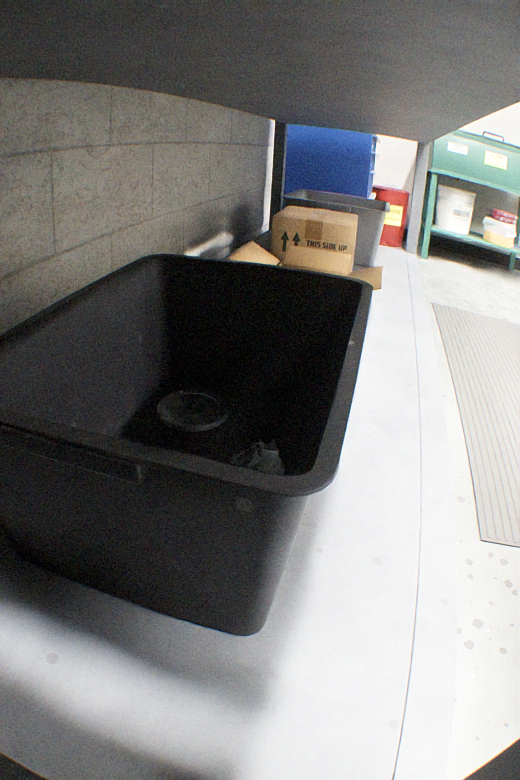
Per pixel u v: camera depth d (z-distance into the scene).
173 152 1.131
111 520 0.375
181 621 0.448
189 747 0.337
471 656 0.610
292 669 0.407
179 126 1.114
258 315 0.729
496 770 0.156
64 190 0.772
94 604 0.456
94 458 0.310
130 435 0.697
